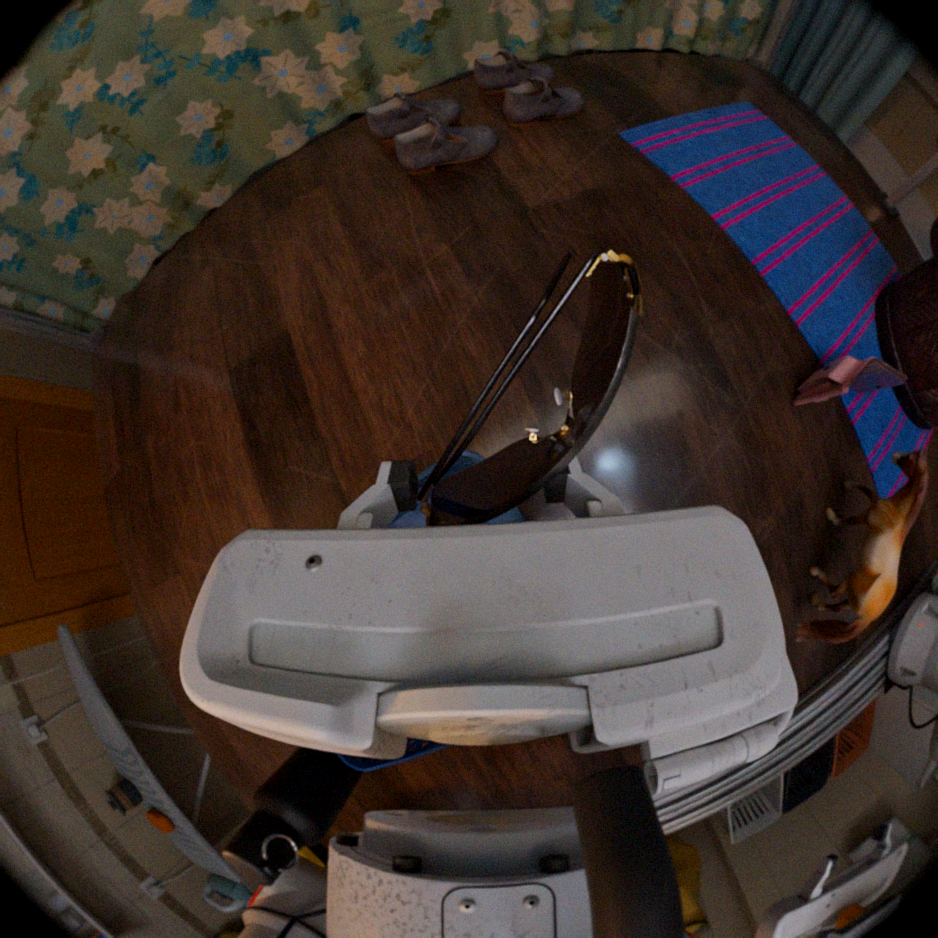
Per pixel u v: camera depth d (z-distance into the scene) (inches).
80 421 38.98
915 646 7.50
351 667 3.48
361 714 2.95
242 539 4.74
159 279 18.12
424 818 2.54
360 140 15.92
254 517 15.96
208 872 20.09
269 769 15.91
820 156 11.19
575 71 14.05
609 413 13.72
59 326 15.02
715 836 29.02
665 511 4.65
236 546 4.63
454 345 14.69
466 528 4.75
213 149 13.27
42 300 12.63
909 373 9.16
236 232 16.97
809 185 11.54
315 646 3.66
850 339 11.51
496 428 14.36
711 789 11.06
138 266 17.48
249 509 16.02
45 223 7.97
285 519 15.67
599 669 3.27
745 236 12.56
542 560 4.25
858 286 11.23
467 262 14.70
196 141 11.83
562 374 14.02
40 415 30.25
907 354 8.88
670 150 13.10
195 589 16.63
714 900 18.20
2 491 21.04
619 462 13.63
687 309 13.25
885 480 11.01
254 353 16.23
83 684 20.39
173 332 17.45
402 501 6.27
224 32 5.79
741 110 12.10
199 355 16.92
